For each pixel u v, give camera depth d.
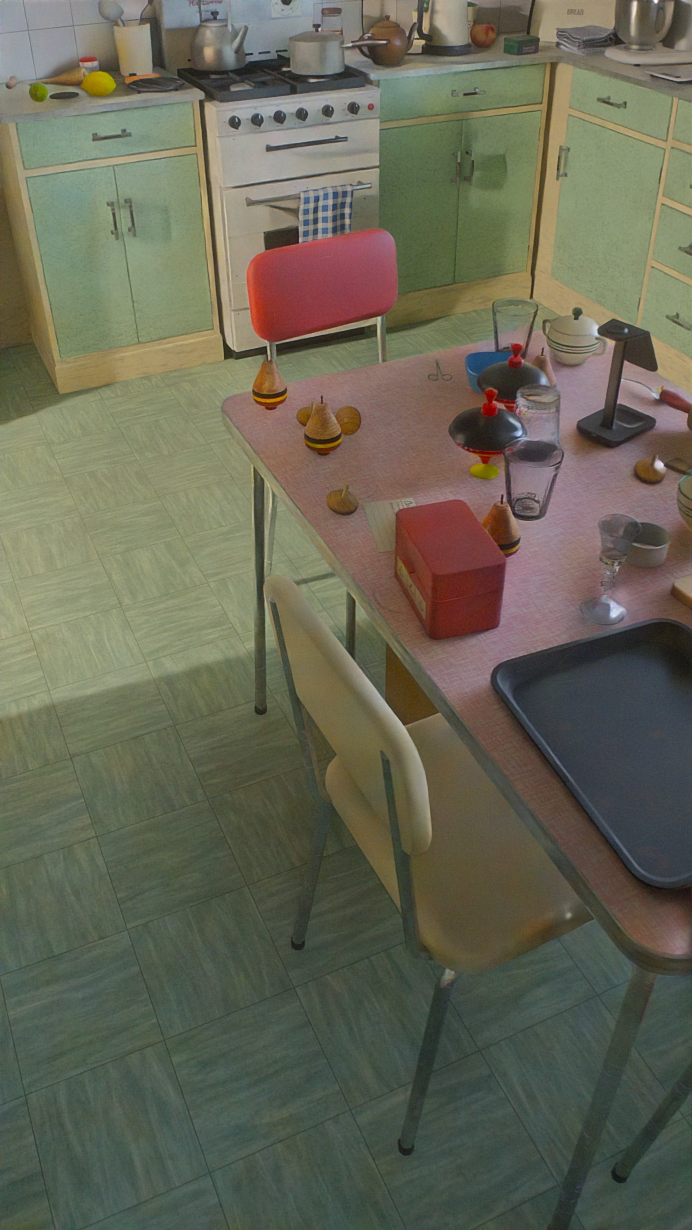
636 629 1.202
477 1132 1.482
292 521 2.776
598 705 1.126
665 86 3.017
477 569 1.168
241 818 1.963
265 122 3.076
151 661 2.330
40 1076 1.559
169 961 1.718
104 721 2.179
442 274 3.772
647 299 3.385
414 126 3.385
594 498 1.465
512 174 3.646
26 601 2.516
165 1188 1.426
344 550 1.373
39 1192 1.422
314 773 1.384
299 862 1.878
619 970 1.688
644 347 1.517
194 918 1.785
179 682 2.272
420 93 3.323
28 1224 1.387
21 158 2.954
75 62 3.284
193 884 1.843
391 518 1.430
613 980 1.674
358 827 1.374
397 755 0.958
